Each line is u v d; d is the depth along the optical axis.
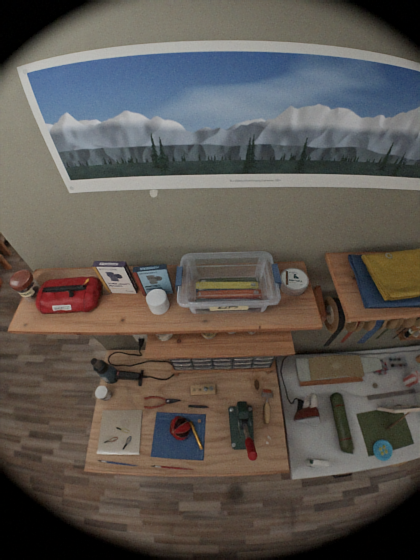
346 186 0.628
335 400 1.306
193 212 0.686
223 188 0.630
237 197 0.652
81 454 1.789
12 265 2.989
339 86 0.447
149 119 0.494
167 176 0.599
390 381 1.404
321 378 1.326
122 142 0.529
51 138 0.510
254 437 1.136
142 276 0.702
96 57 0.400
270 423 1.172
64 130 0.499
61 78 0.420
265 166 0.584
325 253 0.825
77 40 0.374
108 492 1.634
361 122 0.501
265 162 0.576
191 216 0.697
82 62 0.403
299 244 0.793
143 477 1.709
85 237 0.748
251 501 1.611
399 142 0.532
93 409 2.004
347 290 0.732
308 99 0.468
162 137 0.525
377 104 0.470
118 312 0.745
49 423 1.919
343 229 0.746
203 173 0.595
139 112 0.482
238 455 1.091
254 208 0.680
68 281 0.758
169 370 1.338
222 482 1.692
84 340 2.387
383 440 1.199
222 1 0.345
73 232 0.730
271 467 1.056
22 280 0.712
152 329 0.710
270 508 1.577
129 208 0.670
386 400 1.340
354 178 0.609
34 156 0.540
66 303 0.717
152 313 0.741
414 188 0.629
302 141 0.537
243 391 1.268
